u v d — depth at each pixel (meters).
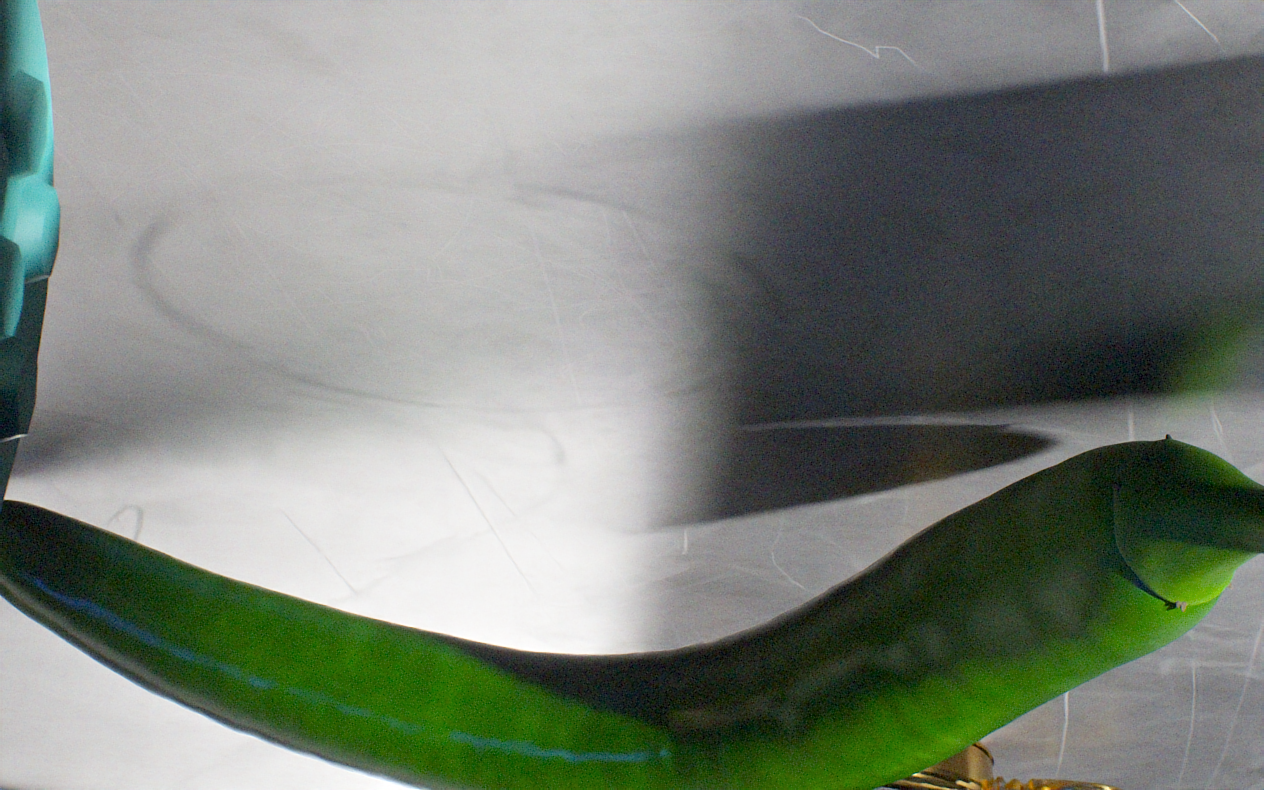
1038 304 0.240
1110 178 0.216
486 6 0.196
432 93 0.210
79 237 0.241
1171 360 0.250
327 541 0.319
